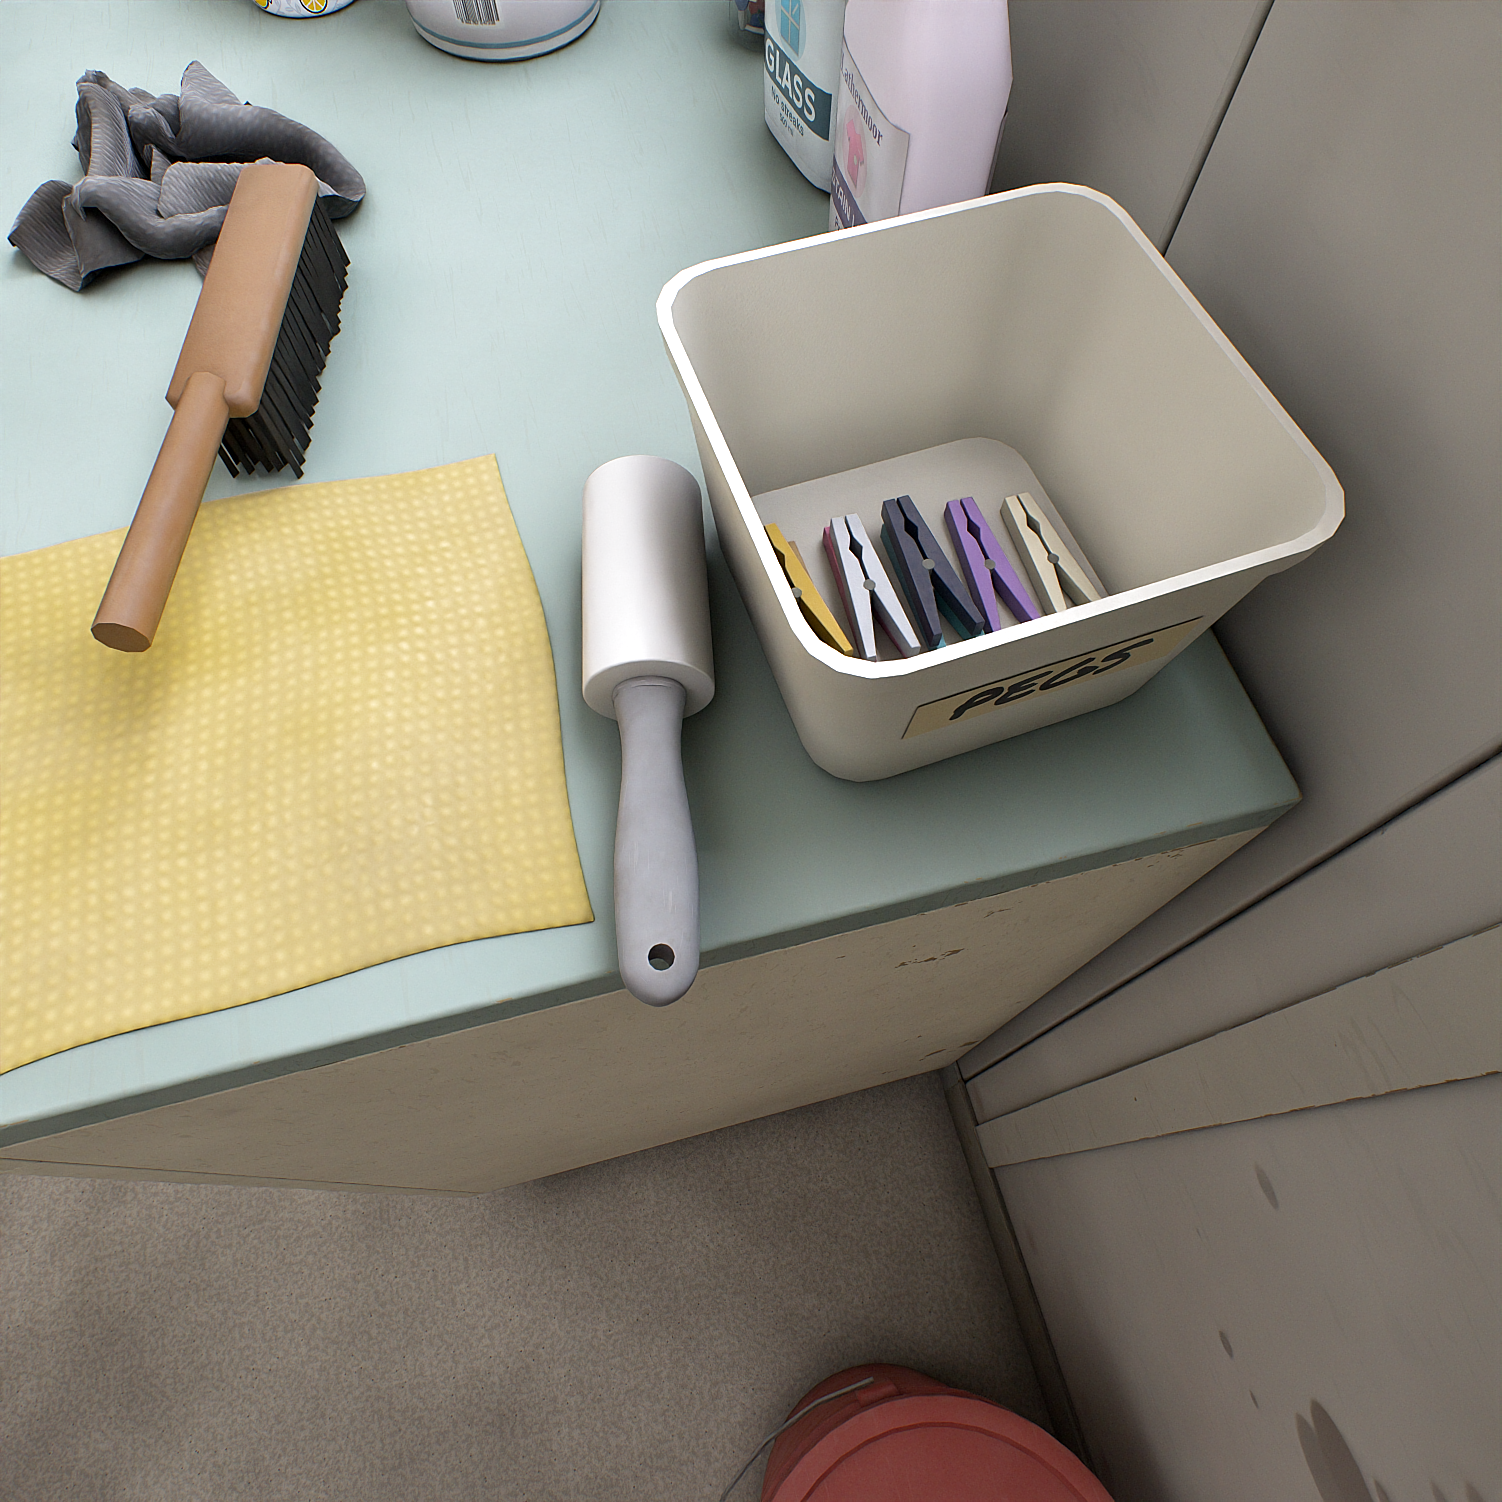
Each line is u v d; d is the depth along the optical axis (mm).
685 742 395
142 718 399
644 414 475
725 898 366
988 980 597
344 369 489
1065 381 412
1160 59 387
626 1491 986
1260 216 353
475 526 443
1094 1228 770
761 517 443
